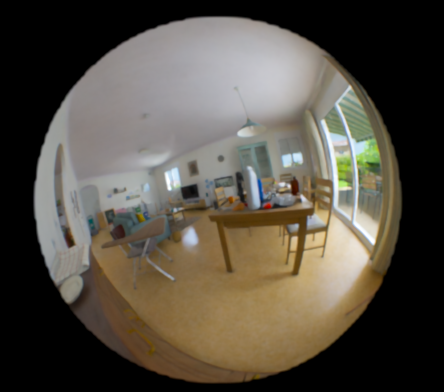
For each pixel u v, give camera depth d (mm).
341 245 808
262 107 1888
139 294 818
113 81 332
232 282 1013
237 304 721
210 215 1056
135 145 2396
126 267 1321
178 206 5695
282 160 3249
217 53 492
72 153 806
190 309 708
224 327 496
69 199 882
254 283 927
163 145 3164
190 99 1406
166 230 2235
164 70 608
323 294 432
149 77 624
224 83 1116
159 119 1729
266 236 1771
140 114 1316
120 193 4132
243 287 912
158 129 2106
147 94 928
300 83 820
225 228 1097
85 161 1496
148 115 1421
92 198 3780
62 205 906
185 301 808
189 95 1290
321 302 371
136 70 397
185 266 1401
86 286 107
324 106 916
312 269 783
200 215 3901
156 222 1231
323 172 1750
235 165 3960
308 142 2499
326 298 371
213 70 808
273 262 1146
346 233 920
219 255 1561
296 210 717
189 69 718
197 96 1364
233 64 701
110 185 3650
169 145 3329
